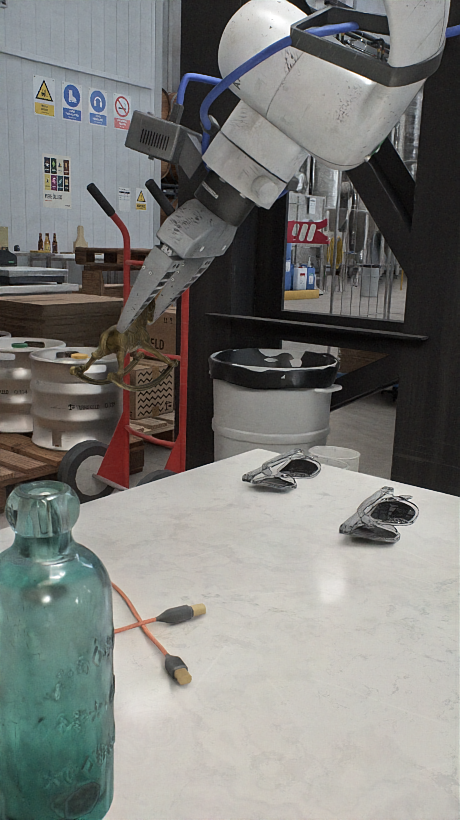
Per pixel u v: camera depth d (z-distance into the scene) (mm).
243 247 2946
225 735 435
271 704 465
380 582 639
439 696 479
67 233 9068
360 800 387
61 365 2924
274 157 632
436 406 2297
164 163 12207
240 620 567
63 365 2923
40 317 3679
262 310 3044
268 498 839
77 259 6414
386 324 2710
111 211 2564
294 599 603
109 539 711
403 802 387
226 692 476
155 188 2262
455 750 428
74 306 3847
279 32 533
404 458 2393
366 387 2471
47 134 8612
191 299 2854
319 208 14991
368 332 2346
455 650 535
